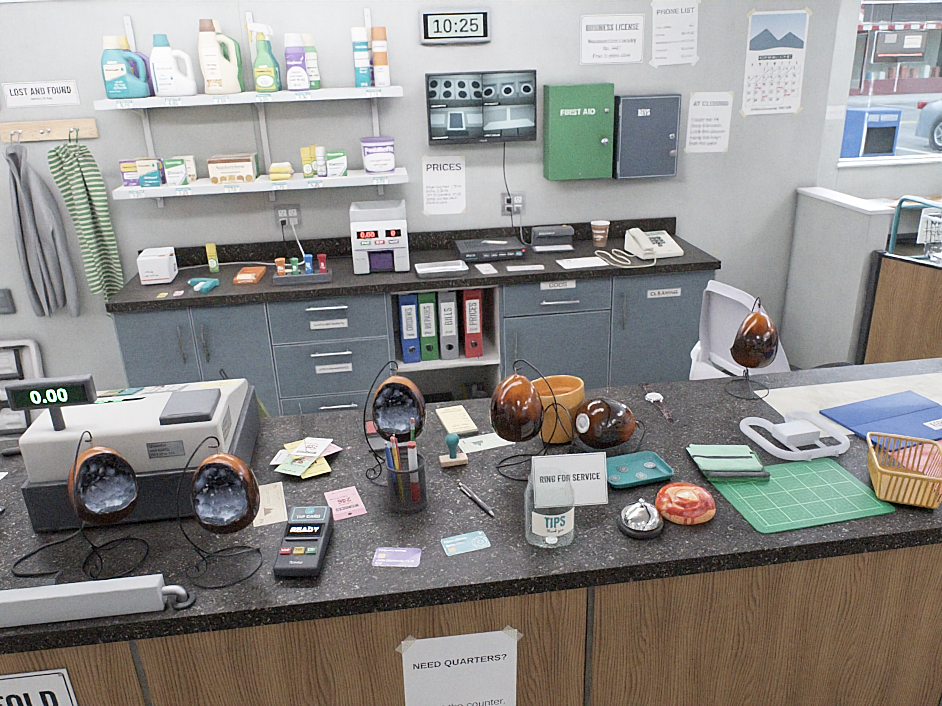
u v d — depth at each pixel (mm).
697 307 3395
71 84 3172
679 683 1514
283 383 3255
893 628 1542
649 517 1407
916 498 1454
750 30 3480
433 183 3540
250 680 1362
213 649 1326
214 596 1296
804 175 3780
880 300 3324
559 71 3433
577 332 3358
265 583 1325
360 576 1335
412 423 1524
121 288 3194
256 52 3222
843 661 1558
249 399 1789
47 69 3142
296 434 1851
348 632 1352
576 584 1339
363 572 1346
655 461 1662
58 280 3363
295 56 3049
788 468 1623
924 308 3157
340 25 3237
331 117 3371
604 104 3387
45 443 1432
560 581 1331
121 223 3413
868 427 1771
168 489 1491
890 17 6235
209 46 2992
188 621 1255
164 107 3260
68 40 3113
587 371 3437
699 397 1973
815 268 3711
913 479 1563
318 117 3363
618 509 1505
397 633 1368
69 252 3428
